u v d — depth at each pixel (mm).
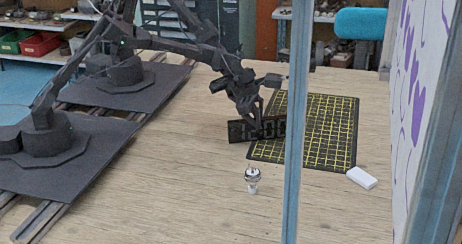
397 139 1129
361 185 1123
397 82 1322
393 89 1426
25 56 3977
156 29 3170
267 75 1218
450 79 416
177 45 1160
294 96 510
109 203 1101
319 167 1198
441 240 503
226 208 1071
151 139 1351
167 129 1399
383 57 1652
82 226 1034
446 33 659
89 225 1036
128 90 1526
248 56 3285
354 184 1135
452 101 425
